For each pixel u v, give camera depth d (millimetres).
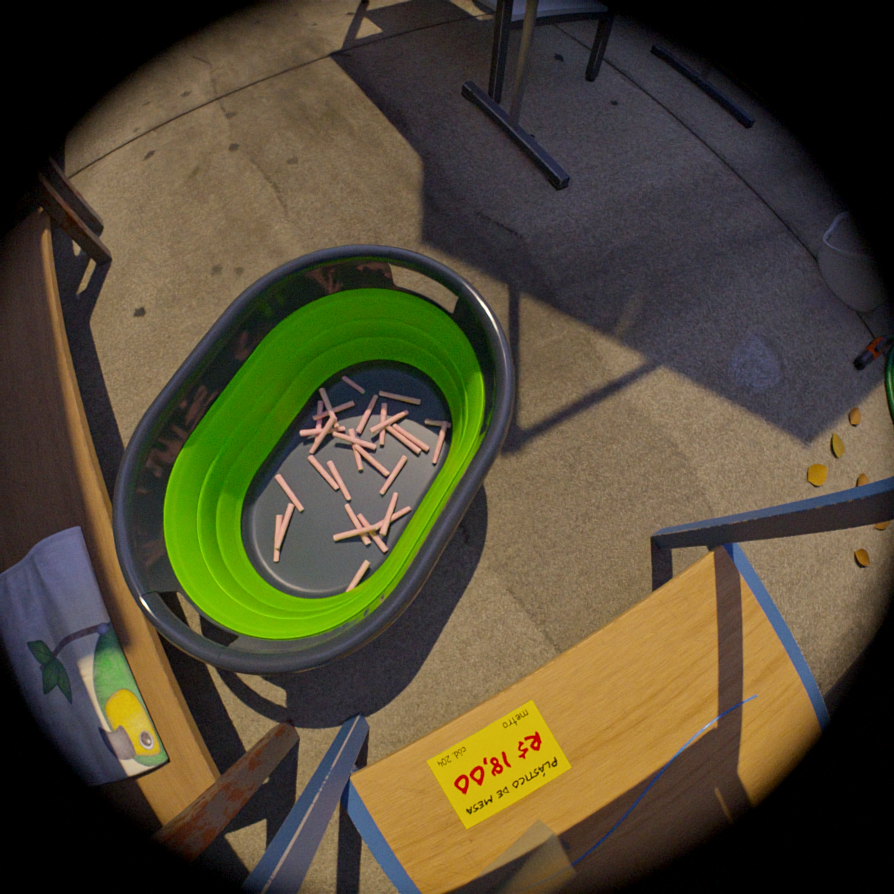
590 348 832
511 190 946
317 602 661
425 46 1122
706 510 742
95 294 885
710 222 925
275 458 766
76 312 873
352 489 755
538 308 857
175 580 521
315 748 642
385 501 749
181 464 577
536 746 483
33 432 583
